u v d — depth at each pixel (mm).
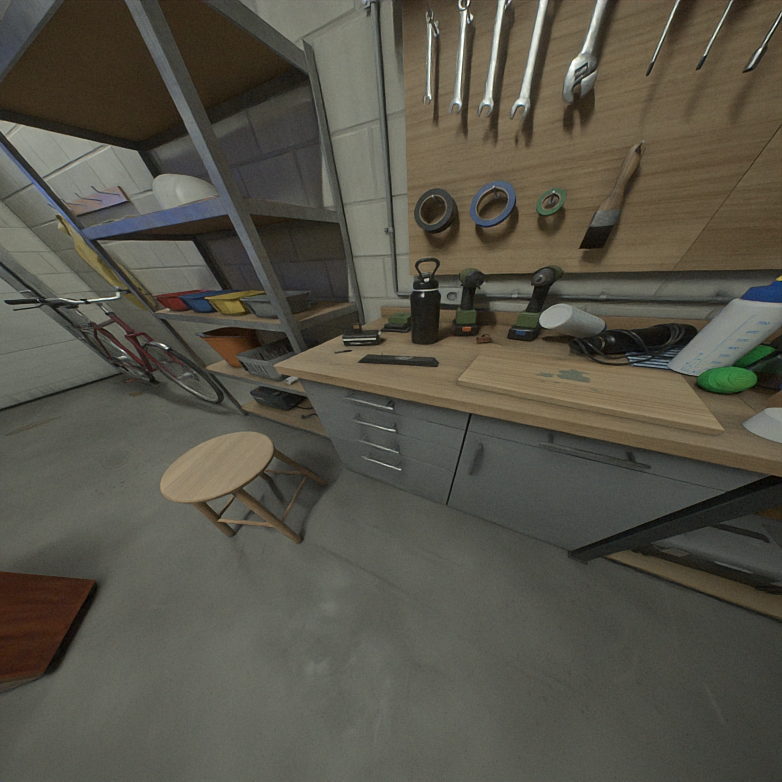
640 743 538
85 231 891
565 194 558
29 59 563
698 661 638
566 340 720
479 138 580
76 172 1254
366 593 801
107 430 1686
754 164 461
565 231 636
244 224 592
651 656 649
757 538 630
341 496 1129
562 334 769
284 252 1086
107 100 714
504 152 580
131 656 699
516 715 579
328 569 869
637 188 538
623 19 415
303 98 684
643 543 619
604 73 457
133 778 532
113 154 1081
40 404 2070
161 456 1428
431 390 502
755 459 317
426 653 675
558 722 567
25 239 1898
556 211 585
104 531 1037
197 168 966
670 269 608
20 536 1036
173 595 824
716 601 740
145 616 778
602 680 618
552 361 562
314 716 592
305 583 835
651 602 746
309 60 606
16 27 475
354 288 1033
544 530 801
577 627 705
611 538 686
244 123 787
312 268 1087
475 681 627
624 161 494
